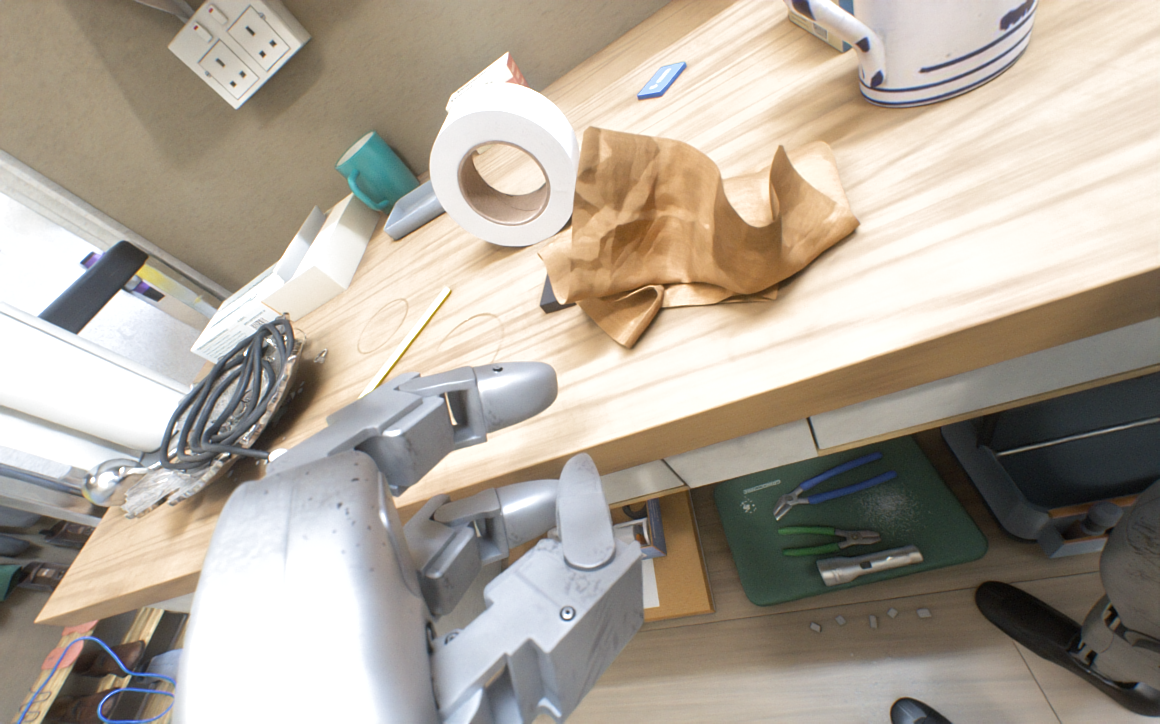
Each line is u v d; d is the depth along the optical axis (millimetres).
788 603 851
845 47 313
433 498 183
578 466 151
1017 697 649
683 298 261
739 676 829
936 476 819
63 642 1395
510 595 103
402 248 572
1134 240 163
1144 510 306
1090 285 162
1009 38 222
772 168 201
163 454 470
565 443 250
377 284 547
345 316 543
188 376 1979
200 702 66
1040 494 745
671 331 255
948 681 692
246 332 688
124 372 563
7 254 1611
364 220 676
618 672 938
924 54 230
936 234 204
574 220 220
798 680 783
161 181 720
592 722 912
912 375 200
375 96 636
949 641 715
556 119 331
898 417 287
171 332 1982
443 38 586
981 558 748
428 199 620
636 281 257
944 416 288
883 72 248
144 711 1499
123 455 599
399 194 656
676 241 259
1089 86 205
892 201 226
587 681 104
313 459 113
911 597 766
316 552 84
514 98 316
